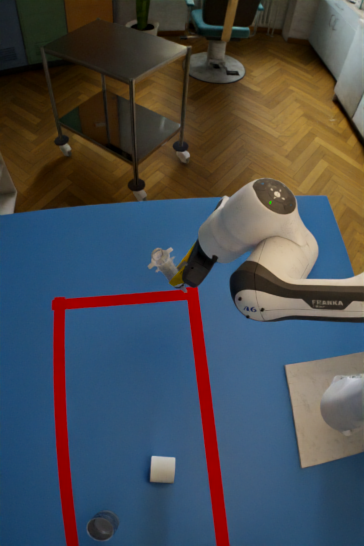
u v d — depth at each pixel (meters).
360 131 2.601
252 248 0.635
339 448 0.946
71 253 1.182
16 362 1.014
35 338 1.051
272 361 1.065
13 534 0.786
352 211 2.389
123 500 0.868
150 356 1.053
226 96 2.840
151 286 1.148
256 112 2.770
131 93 1.585
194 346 1.073
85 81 2.862
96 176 2.378
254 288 0.534
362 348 1.094
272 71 3.088
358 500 0.880
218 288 1.158
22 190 2.305
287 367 1.050
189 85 2.881
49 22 2.493
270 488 0.901
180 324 1.100
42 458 0.900
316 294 0.491
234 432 0.970
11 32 2.485
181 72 2.969
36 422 0.944
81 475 0.890
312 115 2.823
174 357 1.056
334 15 2.694
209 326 1.103
